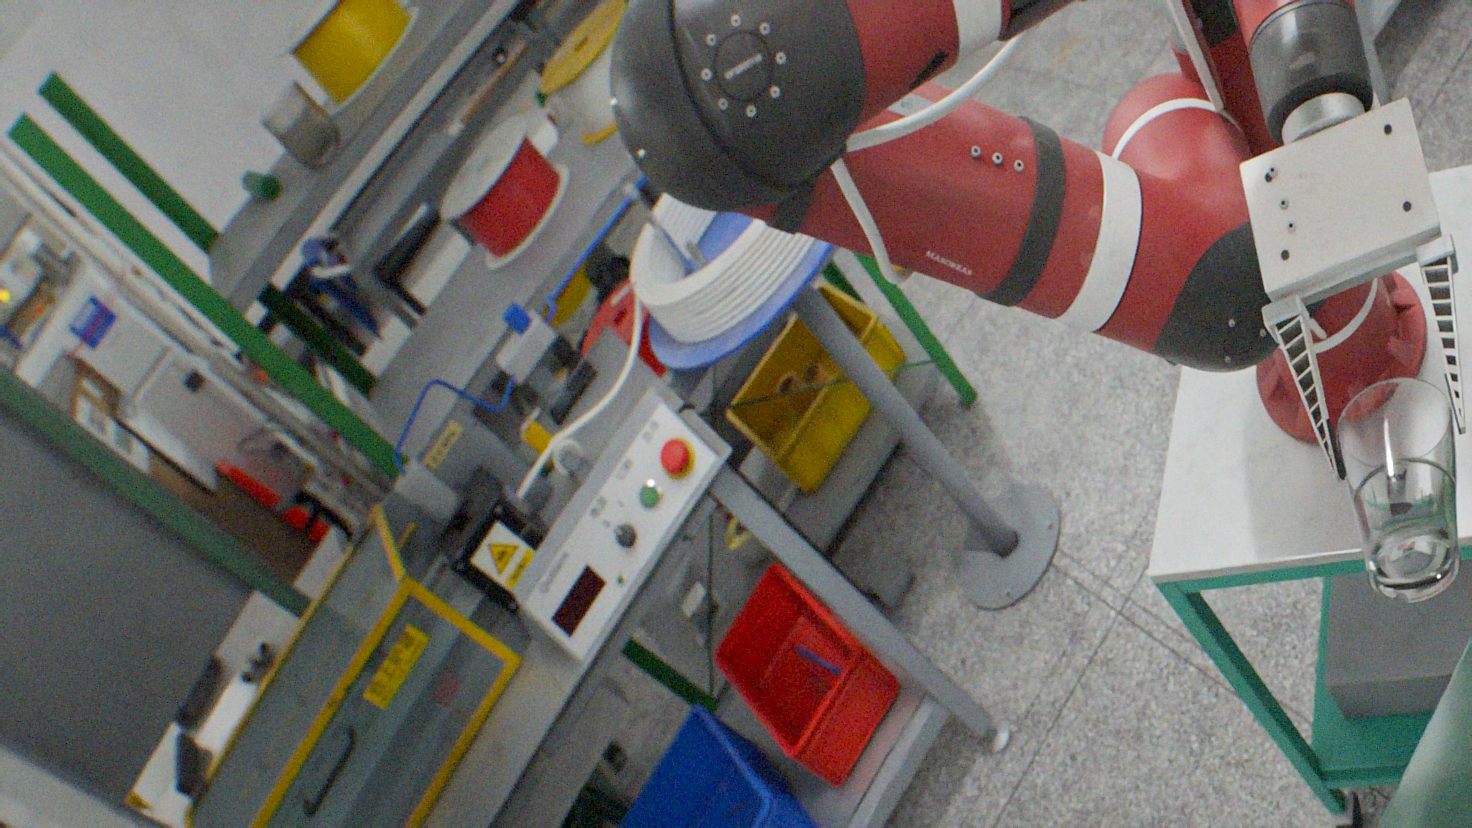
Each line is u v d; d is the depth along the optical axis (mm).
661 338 1508
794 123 440
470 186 1610
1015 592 2142
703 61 406
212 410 2903
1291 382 1167
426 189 2235
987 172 655
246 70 2127
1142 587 2072
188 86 2016
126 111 1901
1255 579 1137
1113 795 1869
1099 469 2251
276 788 1014
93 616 1110
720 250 1575
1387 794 1738
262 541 2432
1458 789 864
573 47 1751
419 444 1471
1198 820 1804
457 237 3514
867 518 2385
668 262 1540
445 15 1379
